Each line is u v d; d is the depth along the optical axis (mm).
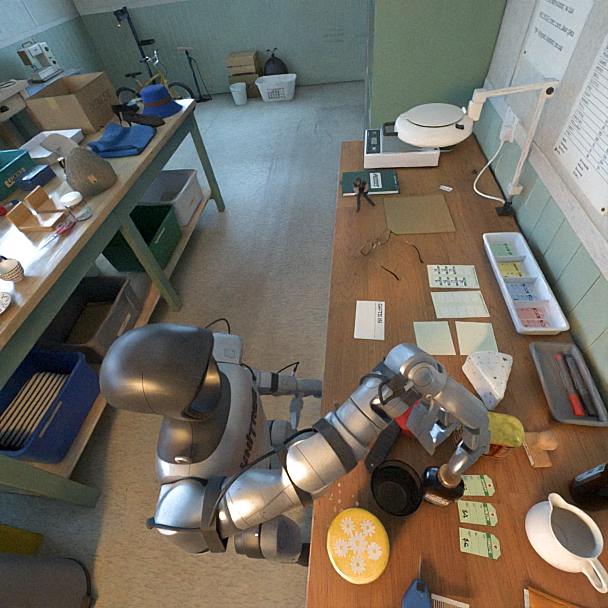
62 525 1471
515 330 816
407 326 859
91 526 1455
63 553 1402
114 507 1494
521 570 535
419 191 1237
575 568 492
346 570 455
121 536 1418
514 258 945
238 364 608
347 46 4398
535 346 766
